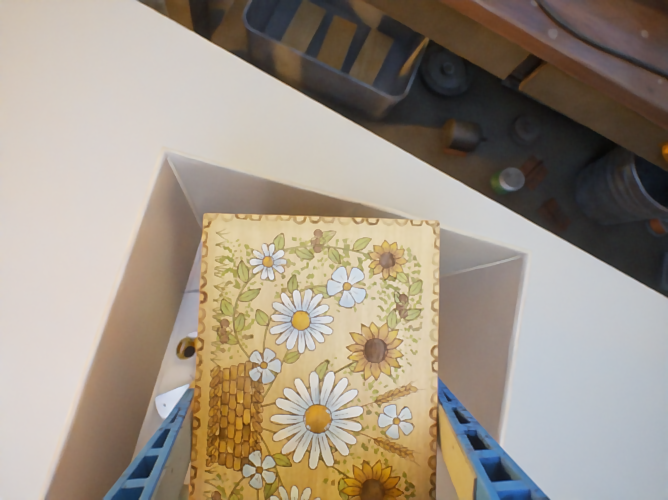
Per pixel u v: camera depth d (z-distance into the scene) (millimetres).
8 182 513
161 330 445
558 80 673
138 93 560
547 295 622
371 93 1109
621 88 584
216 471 175
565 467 583
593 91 664
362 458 176
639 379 627
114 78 558
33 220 511
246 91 589
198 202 400
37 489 467
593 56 577
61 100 541
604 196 1227
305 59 1080
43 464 471
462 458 151
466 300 399
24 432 473
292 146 588
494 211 629
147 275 326
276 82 599
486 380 333
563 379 604
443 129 1256
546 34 568
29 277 500
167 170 302
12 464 466
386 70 1287
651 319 648
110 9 573
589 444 595
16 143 522
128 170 541
